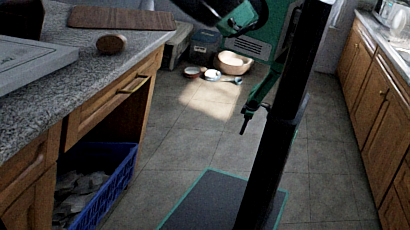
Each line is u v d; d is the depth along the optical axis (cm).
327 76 294.5
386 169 144.4
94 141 109.0
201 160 145.0
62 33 77.1
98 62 70.7
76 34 78.7
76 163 104.9
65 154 102.6
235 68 226.7
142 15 101.3
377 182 149.4
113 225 107.7
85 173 107.3
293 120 80.4
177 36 208.6
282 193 119.3
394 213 126.9
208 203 104.8
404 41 218.9
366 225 143.3
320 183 158.0
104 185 91.9
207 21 34.0
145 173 129.3
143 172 129.4
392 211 128.6
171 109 171.1
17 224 55.8
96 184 99.7
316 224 134.2
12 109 51.6
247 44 69.1
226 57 246.1
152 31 94.2
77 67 66.7
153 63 99.0
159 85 187.7
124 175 105.1
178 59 213.9
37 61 59.3
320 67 296.2
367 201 157.8
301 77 75.8
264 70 258.0
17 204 54.0
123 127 110.2
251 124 183.4
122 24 90.6
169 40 199.3
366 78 204.8
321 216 139.0
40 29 68.5
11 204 52.7
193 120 168.8
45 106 54.4
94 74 66.3
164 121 160.6
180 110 172.8
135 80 88.3
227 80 221.2
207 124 169.7
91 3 120.3
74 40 75.9
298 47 73.5
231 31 49.3
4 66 55.3
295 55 74.1
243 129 117.1
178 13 237.1
